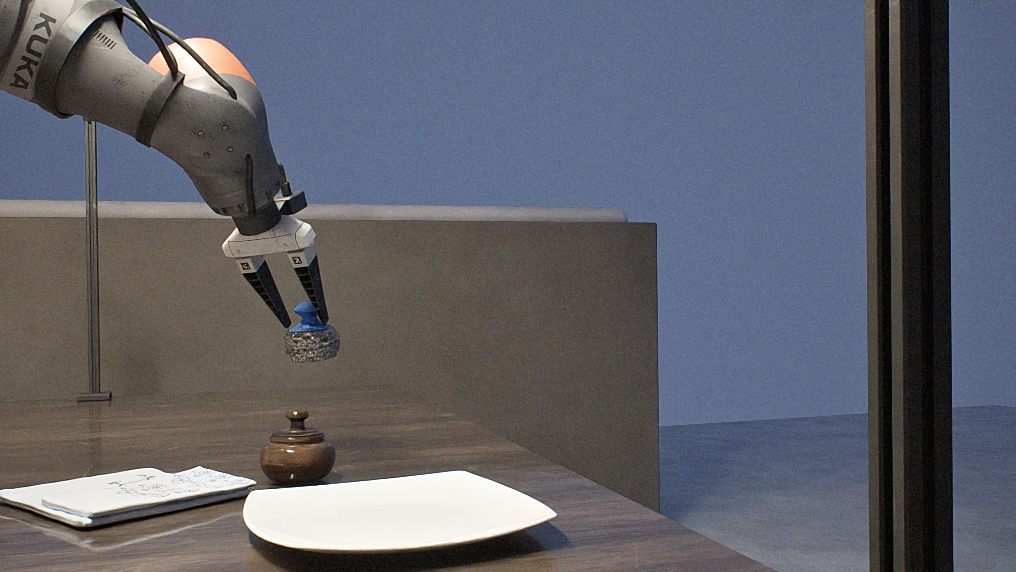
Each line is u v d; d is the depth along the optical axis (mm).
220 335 2974
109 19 1062
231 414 1683
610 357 3382
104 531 885
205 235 2959
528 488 1048
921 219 328
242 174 1163
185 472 1061
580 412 3348
